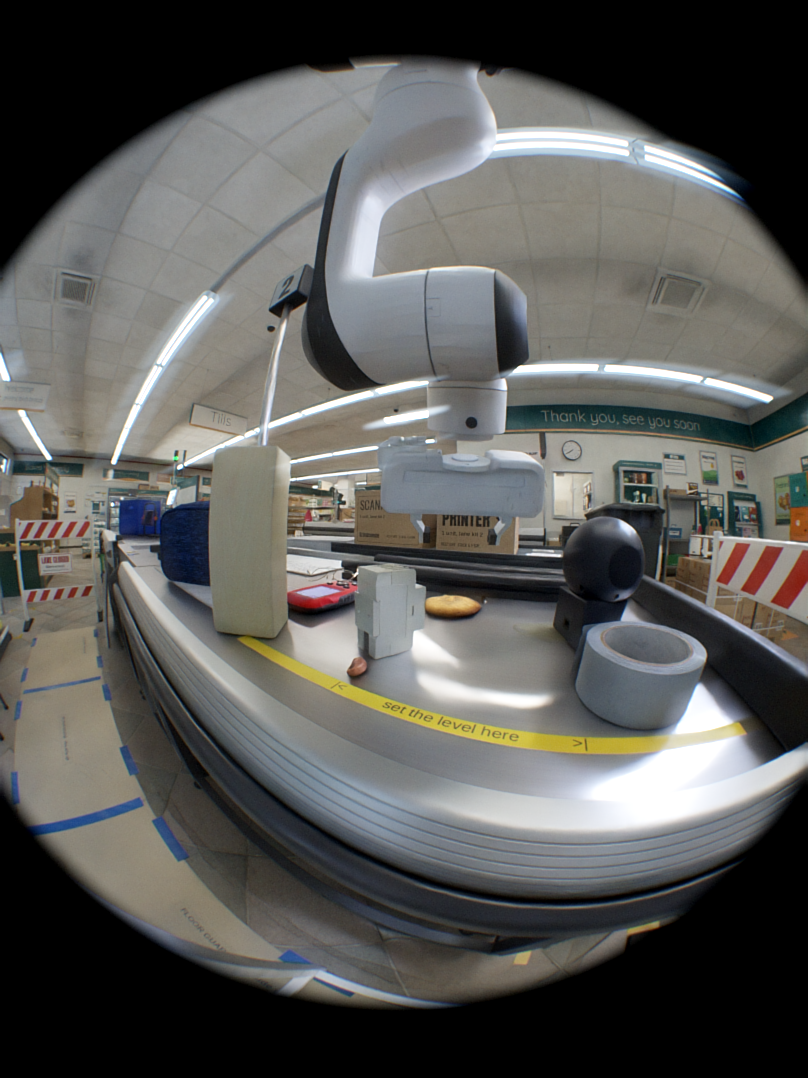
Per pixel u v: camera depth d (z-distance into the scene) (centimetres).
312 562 77.5
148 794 35.9
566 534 327.9
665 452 268.6
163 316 154.3
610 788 6.8
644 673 10.8
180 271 108.7
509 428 387.5
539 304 183.5
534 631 30.0
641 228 50.1
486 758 11.5
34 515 131.5
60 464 390.9
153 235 56.0
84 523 141.8
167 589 37.4
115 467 603.0
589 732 11.7
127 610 29.6
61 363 113.7
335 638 28.5
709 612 15.1
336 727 14.3
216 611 25.5
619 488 311.3
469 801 7.2
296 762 9.7
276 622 27.7
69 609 135.7
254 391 385.8
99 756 35.7
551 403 354.2
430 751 12.5
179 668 16.4
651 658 15.9
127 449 545.5
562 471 354.7
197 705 14.0
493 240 119.3
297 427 589.2
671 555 248.8
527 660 23.1
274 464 26.0
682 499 248.9
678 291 83.3
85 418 280.8
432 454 29.3
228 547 25.5
